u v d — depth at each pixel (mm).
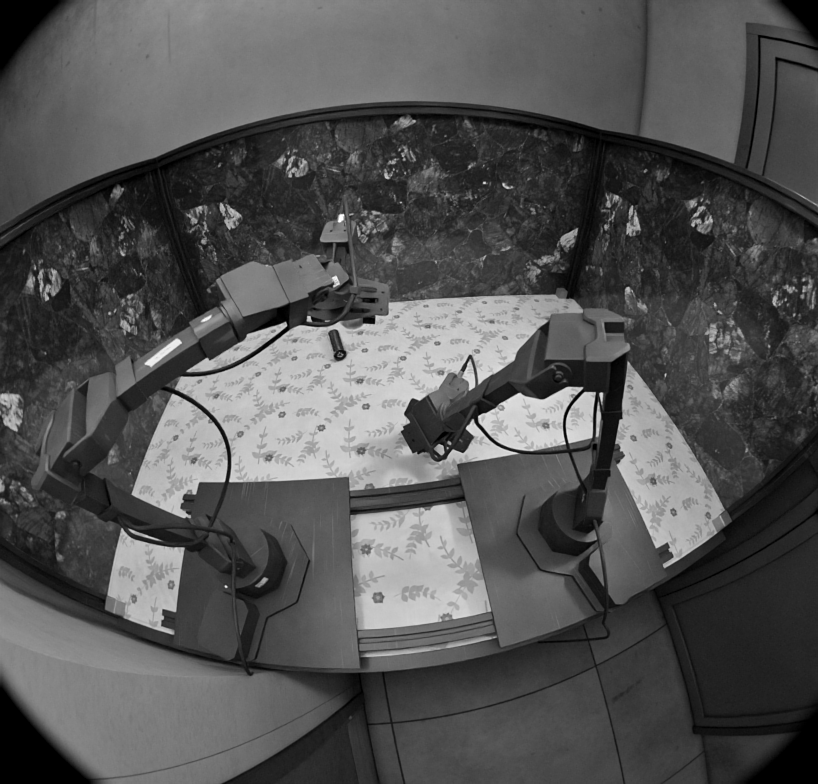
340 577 469
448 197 952
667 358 765
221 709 189
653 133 791
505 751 589
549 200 984
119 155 596
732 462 516
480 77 736
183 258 872
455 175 900
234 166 743
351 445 734
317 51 598
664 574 417
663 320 762
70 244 371
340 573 475
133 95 462
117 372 197
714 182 445
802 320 297
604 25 528
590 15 505
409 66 690
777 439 378
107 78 347
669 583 920
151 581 425
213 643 308
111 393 179
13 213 419
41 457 124
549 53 657
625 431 743
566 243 1115
